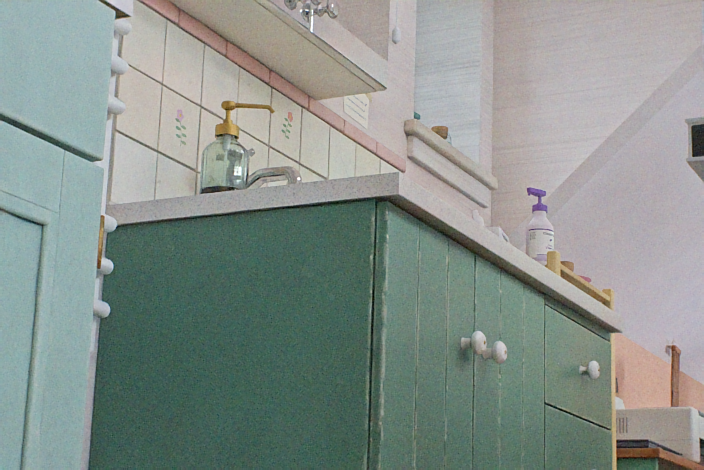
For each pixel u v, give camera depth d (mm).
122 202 2215
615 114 3549
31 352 1271
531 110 3657
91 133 1364
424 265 2064
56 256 1302
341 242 1988
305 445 1940
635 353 4710
